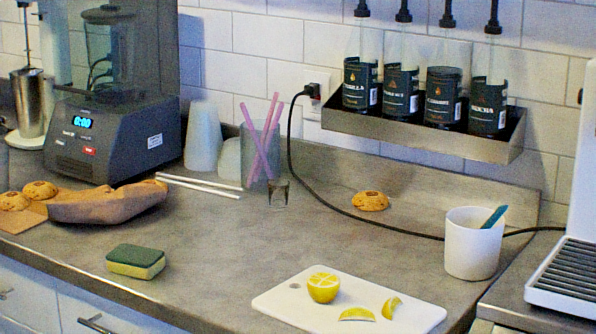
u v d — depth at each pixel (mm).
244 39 1953
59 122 1925
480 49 1636
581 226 1412
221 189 1873
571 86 1551
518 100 1621
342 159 1872
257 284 1448
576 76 1540
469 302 1387
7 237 1611
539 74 1581
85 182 1904
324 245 1601
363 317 1310
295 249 1584
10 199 1728
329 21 1812
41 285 1599
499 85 1551
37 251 1555
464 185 1720
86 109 1890
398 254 1564
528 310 1261
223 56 2002
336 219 1719
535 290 1242
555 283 1261
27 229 1644
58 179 1921
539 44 1564
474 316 1400
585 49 1515
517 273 1380
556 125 1591
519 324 1257
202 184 1901
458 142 1602
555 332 1225
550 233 1533
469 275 1454
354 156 1852
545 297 1236
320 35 1834
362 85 1711
